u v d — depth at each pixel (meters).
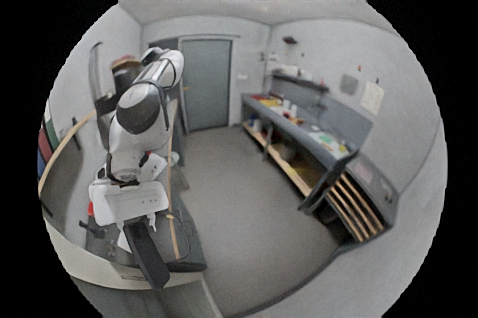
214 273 0.906
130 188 0.192
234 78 2.193
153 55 0.270
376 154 0.857
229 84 2.272
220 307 0.630
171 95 1.865
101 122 0.553
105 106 0.480
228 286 0.818
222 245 1.140
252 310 0.617
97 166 0.508
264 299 0.716
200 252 0.870
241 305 0.665
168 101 1.765
